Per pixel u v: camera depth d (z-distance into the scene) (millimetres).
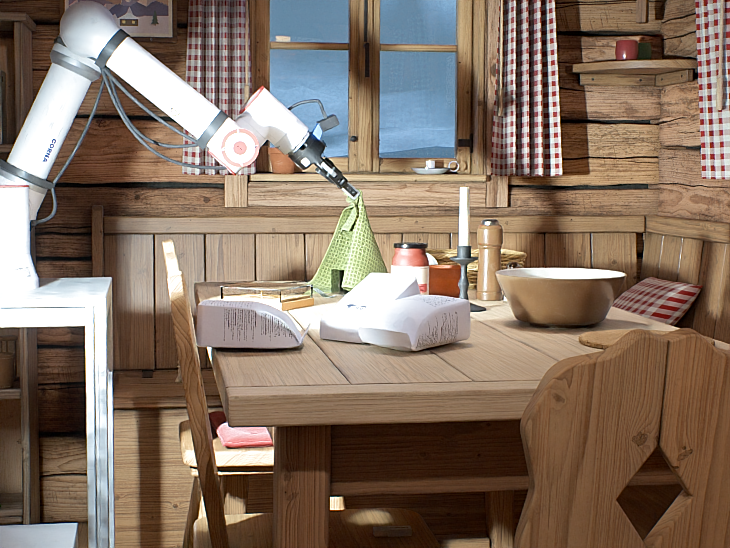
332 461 1809
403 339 2023
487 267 2808
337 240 2940
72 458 3804
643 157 4005
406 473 1827
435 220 3855
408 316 2058
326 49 3888
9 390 3512
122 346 3726
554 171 3810
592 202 3984
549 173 3823
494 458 1845
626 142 3987
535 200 3957
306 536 1784
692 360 1352
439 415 1705
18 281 2638
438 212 3914
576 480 1361
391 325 2061
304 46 3876
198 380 1898
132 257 3737
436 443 1830
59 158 3731
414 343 2026
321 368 1885
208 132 2699
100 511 2540
